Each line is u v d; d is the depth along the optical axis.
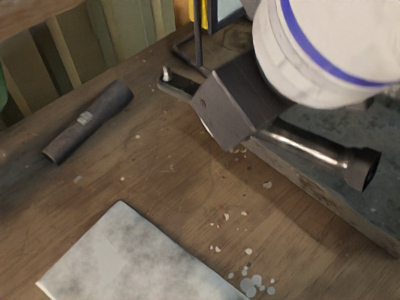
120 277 0.469
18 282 0.475
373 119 0.608
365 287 0.450
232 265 0.474
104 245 0.496
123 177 0.565
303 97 0.241
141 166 0.575
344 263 0.469
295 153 0.351
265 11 0.227
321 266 0.468
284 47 0.216
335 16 0.178
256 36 0.245
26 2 0.546
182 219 0.516
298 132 0.345
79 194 0.550
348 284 0.453
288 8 0.203
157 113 0.643
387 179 0.538
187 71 0.706
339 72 0.203
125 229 0.509
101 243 0.498
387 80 0.204
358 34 0.177
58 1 0.579
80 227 0.517
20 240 0.510
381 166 0.552
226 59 0.722
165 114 0.641
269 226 0.504
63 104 0.667
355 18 0.172
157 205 0.532
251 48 0.276
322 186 0.480
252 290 0.453
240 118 0.265
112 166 0.578
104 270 0.476
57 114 0.653
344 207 0.479
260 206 0.523
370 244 0.482
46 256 0.494
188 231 0.505
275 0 0.216
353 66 0.195
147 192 0.546
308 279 0.459
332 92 0.222
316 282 0.456
